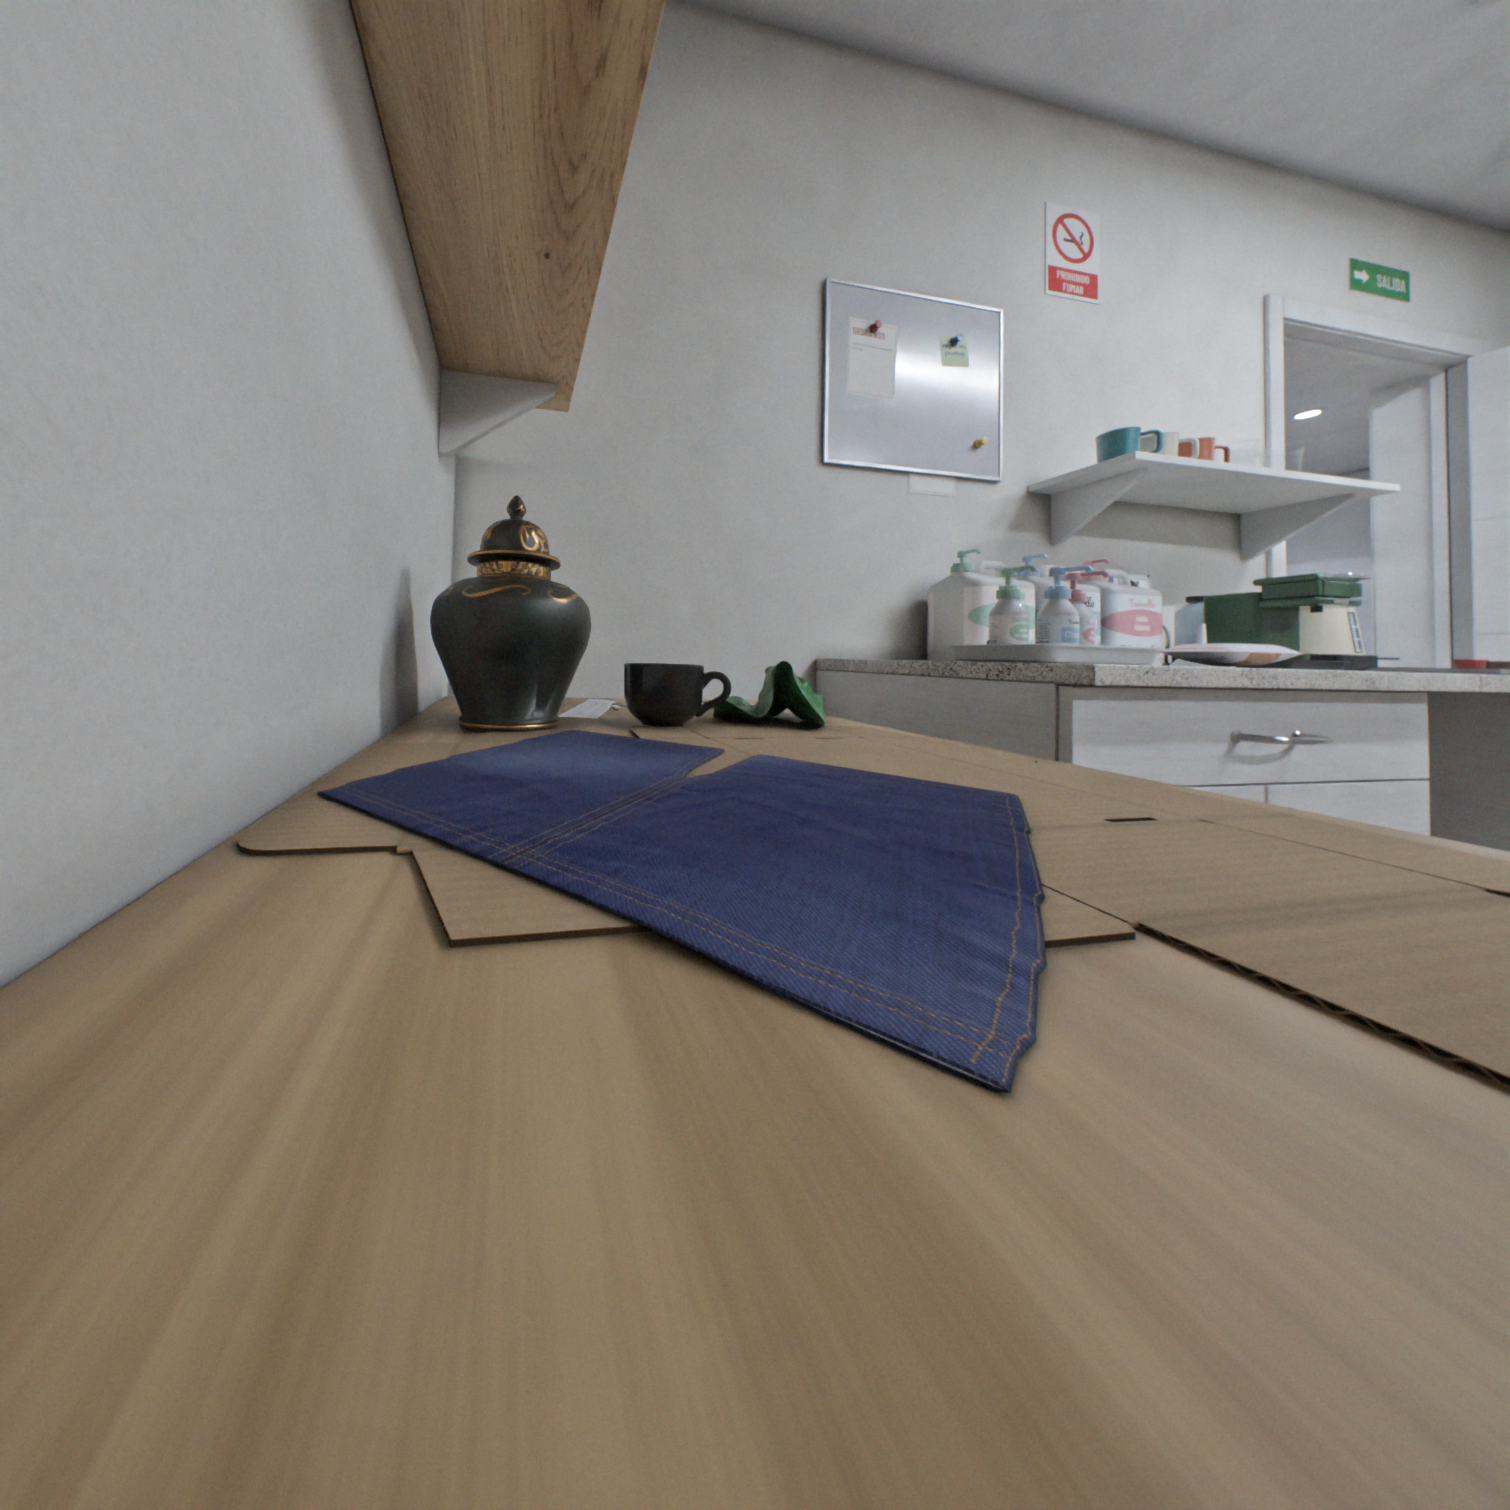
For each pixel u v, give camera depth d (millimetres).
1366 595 3826
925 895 180
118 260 165
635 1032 118
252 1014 121
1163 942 163
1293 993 138
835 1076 107
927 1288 71
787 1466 55
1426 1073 112
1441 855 241
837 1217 80
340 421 375
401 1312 67
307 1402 59
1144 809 306
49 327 142
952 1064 109
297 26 286
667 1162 88
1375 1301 71
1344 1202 84
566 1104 99
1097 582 1235
